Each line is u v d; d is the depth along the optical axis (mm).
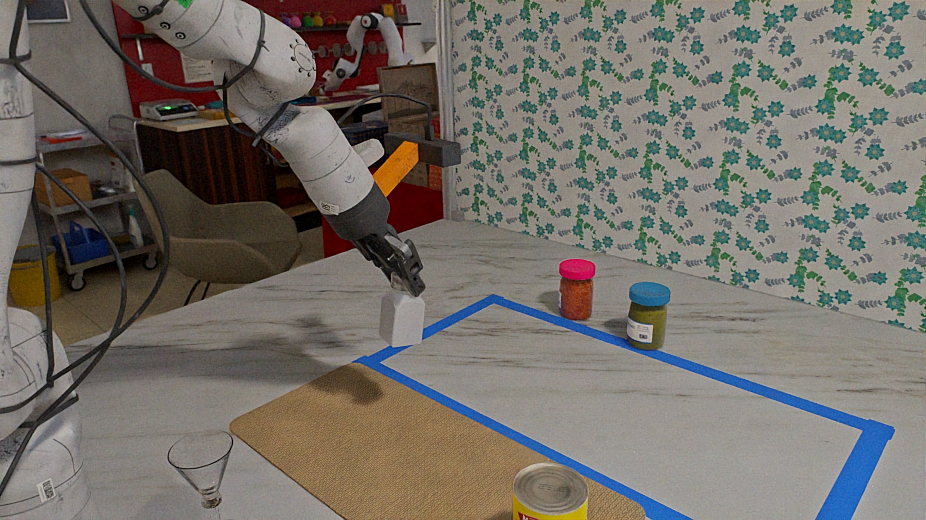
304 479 821
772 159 1238
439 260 1561
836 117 1143
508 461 843
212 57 588
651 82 1363
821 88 1147
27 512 543
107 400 1016
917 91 1051
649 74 1361
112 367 1115
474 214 1833
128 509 784
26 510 544
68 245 3956
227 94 646
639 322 1097
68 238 3951
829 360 1066
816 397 966
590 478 814
